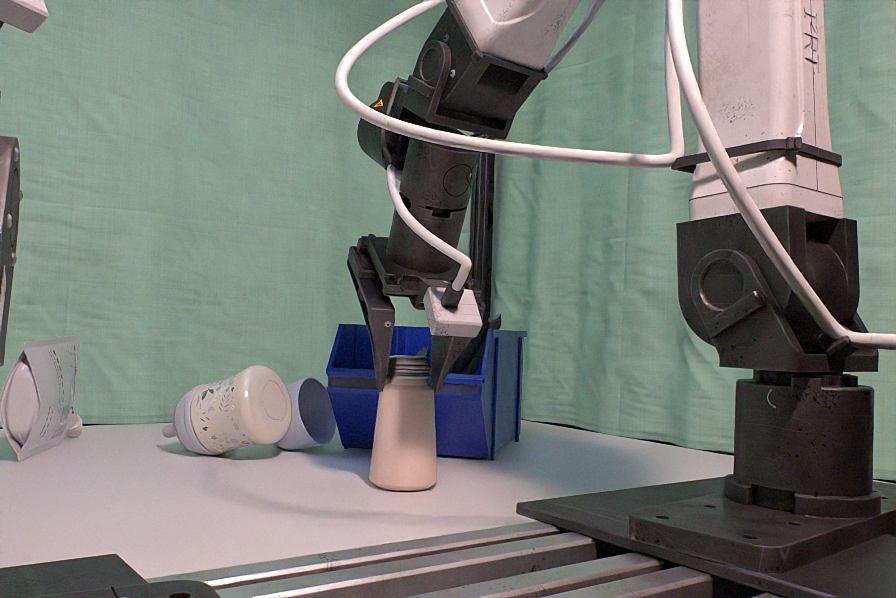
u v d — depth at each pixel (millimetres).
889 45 835
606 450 947
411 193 636
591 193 1176
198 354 1085
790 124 394
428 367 681
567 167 1214
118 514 552
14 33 952
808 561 326
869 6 855
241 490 645
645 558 346
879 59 841
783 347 368
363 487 676
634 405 1074
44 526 514
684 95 362
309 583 295
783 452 376
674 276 1050
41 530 504
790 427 375
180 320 1067
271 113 1142
